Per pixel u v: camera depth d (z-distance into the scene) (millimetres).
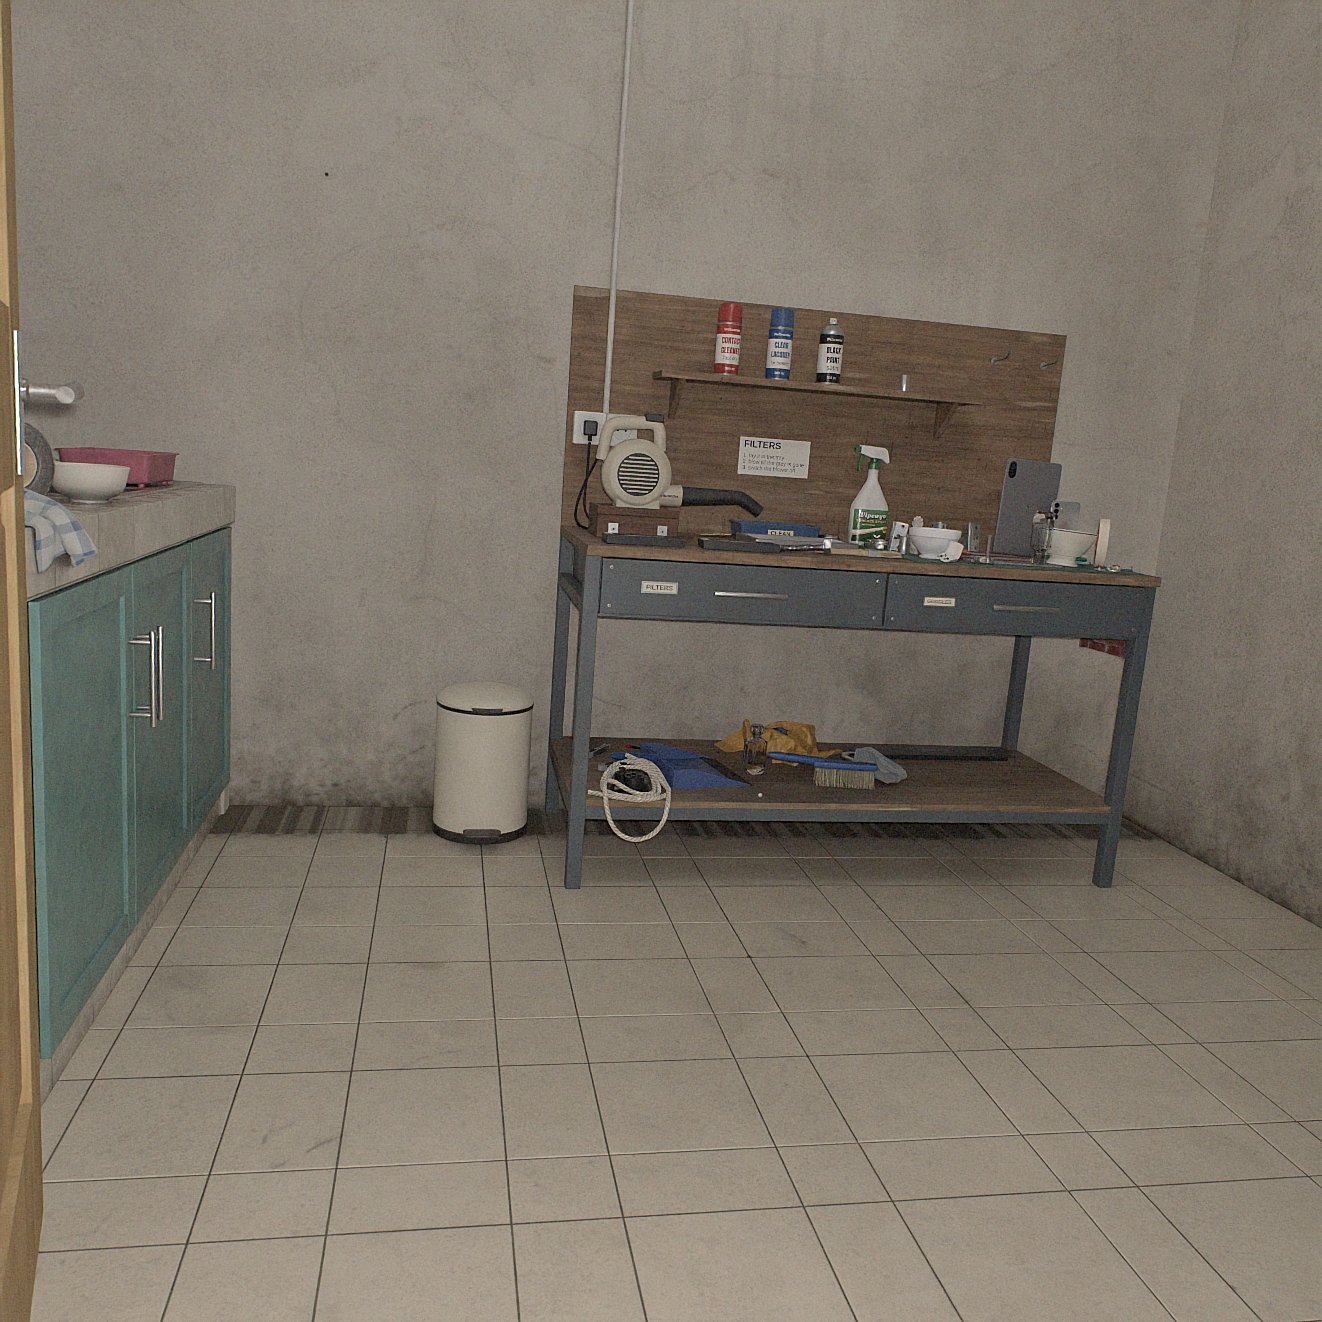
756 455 3200
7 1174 1210
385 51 2849
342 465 3017
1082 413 3379
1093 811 2934
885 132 3117
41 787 1587
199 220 2843
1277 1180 1751
